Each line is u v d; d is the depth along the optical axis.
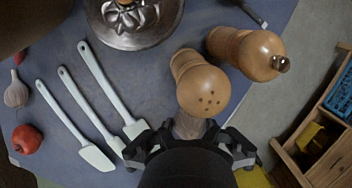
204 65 0.125
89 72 0.229
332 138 0.996
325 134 1.028
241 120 1.096
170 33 0.163
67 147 0.300
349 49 0.741
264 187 0.890
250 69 0.118
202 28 0.215
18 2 0.066
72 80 0.227
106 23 0.140
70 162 0.325
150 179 0.079
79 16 0.188
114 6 0.126
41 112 0.254
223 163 0.093
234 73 0.252
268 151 1.328
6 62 0.197
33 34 0.106
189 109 0.128
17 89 0.191
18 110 0.246
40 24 0.108
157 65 0.236
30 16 0.086
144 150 0.166
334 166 0.644
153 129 0.291
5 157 0.500
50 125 0.270
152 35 0.157
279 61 0.095
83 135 0.287
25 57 0.200
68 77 0.221
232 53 0.144
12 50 0.089
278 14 0.207
